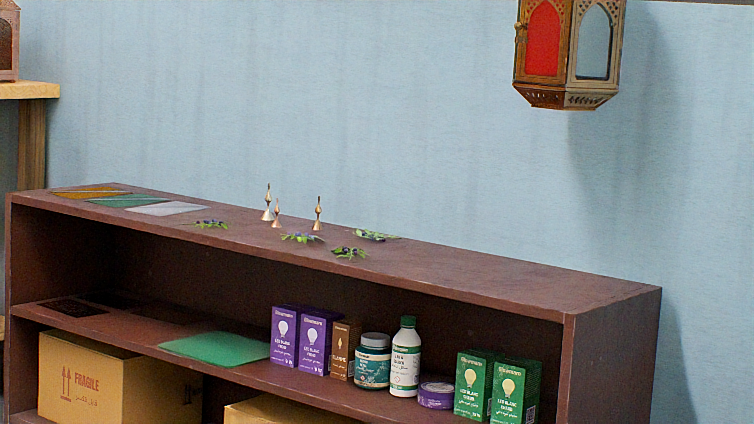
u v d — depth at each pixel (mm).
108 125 3174
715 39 2198
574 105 2182
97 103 3191
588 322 2063
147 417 2834
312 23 2743
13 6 3223
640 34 2282
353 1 2670
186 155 3015
